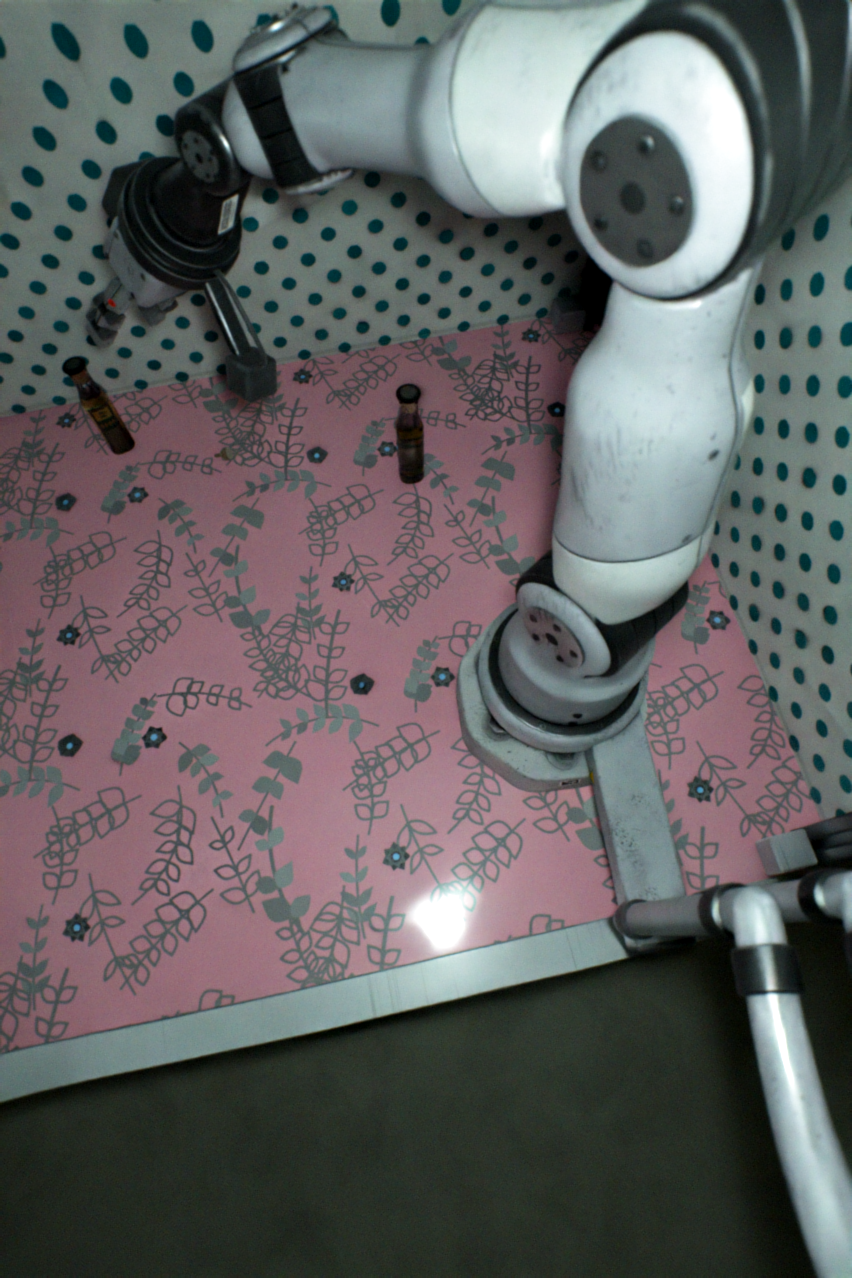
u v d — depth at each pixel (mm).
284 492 670
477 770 562
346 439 693
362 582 631
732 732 569
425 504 661
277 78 271
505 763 517
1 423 712
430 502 662
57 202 534
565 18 187
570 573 323
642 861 447
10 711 590
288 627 615
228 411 709
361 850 540
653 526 273
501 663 468
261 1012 501
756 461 531
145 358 689
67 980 509
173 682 597
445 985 505
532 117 191
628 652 360
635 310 211
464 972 508
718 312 204
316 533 652
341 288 663
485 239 646
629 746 475
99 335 473
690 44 150
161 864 539
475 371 722
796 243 435
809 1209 212
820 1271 210
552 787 537
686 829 541
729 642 600
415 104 222
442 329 735
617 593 313
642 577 300
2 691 598
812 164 164
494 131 201
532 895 525
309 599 625
